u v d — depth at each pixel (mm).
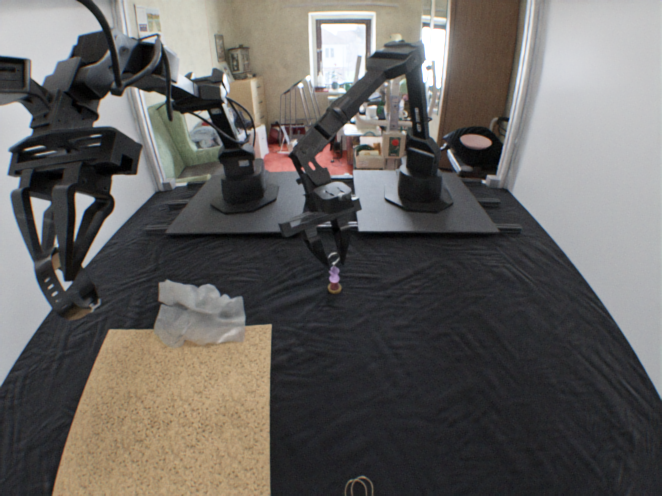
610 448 264
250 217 752
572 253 615
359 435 348
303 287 582
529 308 510
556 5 503
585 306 497
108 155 159
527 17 603
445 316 511
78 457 271
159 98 1991
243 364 437
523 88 721
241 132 3036
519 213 808
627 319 418
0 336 349
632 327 402
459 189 873
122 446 303
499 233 685
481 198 839
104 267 632
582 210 573
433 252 663
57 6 378
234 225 723
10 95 101
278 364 442
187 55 2287
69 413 326
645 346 360
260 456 321
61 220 154
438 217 738
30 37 340
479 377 406
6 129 351
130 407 356
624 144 414
